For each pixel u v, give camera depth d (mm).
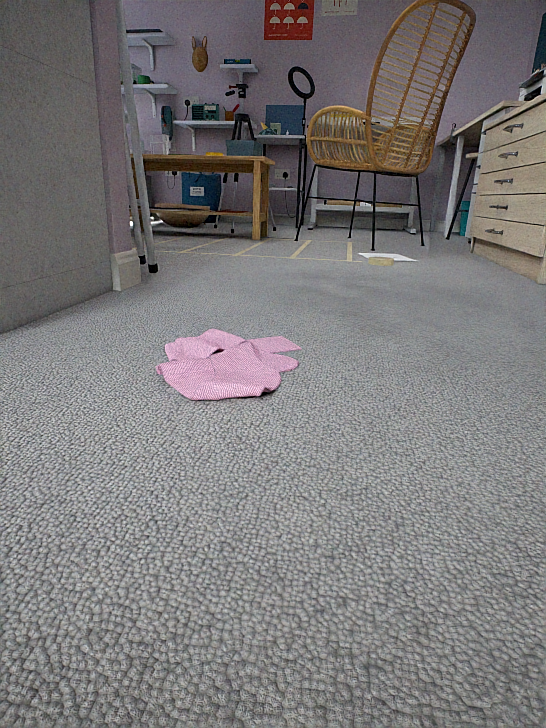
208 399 588
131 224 3748
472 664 263
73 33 959
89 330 871
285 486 422
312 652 268
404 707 239
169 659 261
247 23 3918
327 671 257
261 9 3866
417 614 295
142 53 4123
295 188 3970
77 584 308
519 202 1745
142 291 1228
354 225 4335
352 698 243
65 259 1007
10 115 806
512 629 286
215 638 274
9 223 829
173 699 240
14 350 751
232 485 421
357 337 884
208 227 3677
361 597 306
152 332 872
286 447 488
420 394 633
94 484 415
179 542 350
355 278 1541
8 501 388
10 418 528
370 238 3160
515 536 367
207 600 300
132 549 341
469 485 432
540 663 264
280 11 3845
